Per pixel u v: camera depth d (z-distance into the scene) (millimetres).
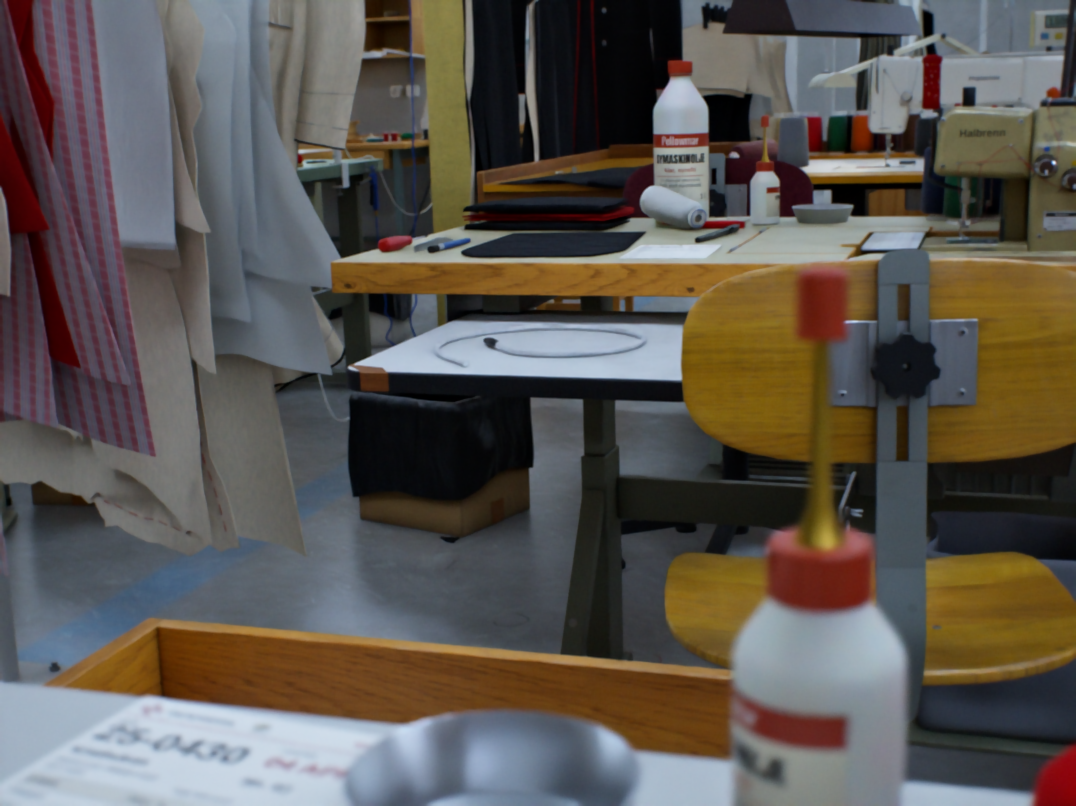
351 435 3393
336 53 2162
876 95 3411
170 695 1149
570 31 4471
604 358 1520
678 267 1694
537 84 4002
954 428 1190
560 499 3566
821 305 332
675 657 2550
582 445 4104
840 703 337
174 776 436
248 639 1115
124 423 1729
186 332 2030
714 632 1364
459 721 422
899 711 347
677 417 4414
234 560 3174
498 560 3114
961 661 1287
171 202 1938
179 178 1930
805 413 1201
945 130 1767
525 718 422
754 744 349
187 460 2066
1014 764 2111
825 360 339
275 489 2273
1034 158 1730
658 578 2965
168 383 2066
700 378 1213
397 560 3137
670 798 415
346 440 4259
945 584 1493
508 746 422
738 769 357
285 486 2256
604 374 1434
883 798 347
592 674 1032
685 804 412
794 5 1768
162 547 3285
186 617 2831
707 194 2185
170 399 2070
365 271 1817
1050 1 17466
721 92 6272
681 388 1394
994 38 17744
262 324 2184
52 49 1662
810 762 340
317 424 4483
